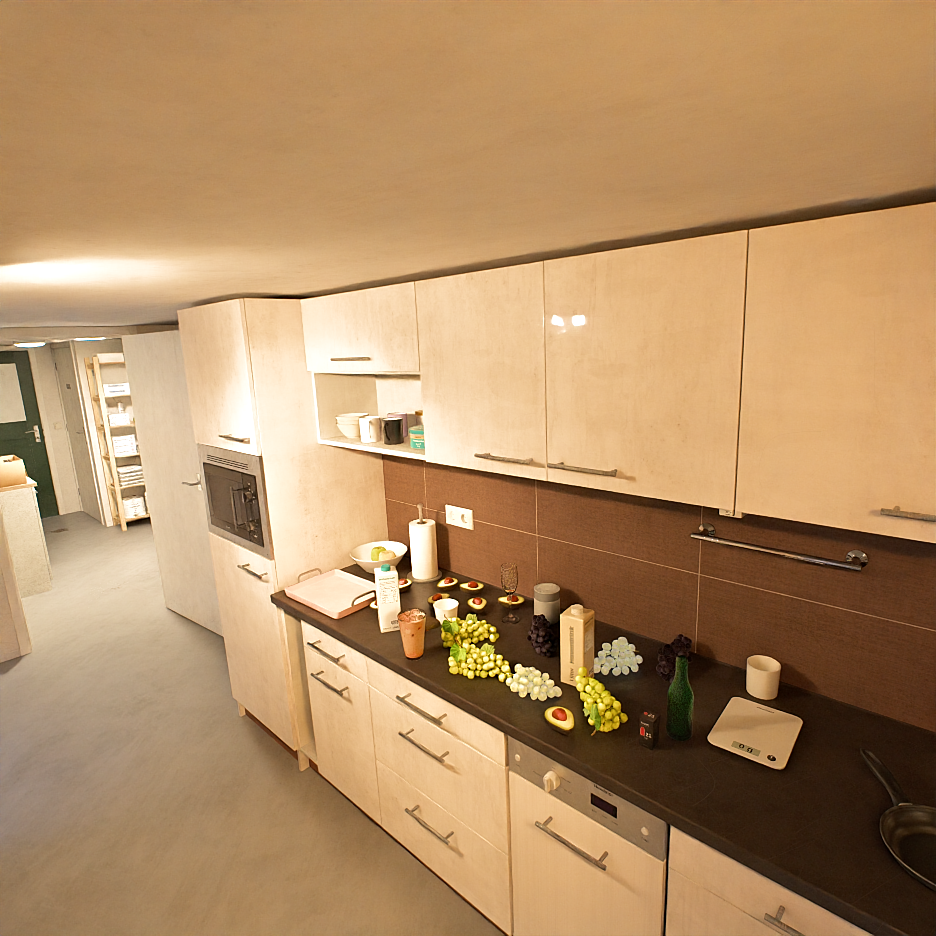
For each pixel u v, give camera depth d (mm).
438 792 1775
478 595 2225
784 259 1090
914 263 957
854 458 1069
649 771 1283
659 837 1227
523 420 1599
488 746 1567
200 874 2026
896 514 1002
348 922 1835
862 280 1011
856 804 1162
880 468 1043
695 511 1667
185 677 3293
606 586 1928
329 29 397
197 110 519
